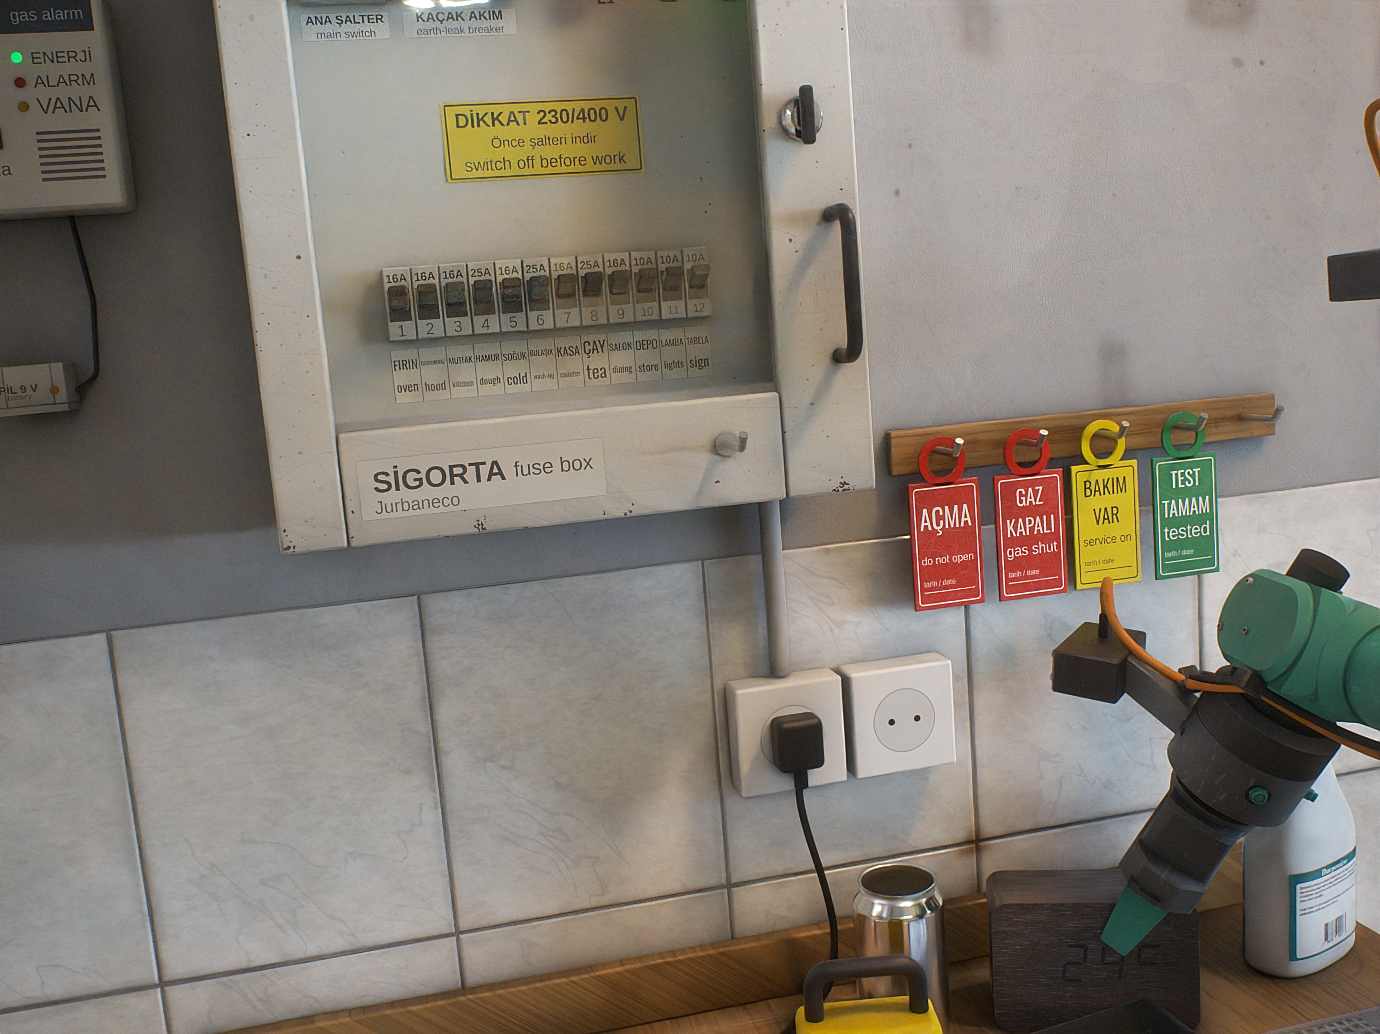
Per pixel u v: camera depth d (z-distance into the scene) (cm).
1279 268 104.8
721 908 100.3
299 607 90.3
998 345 100.0
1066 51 98.3
